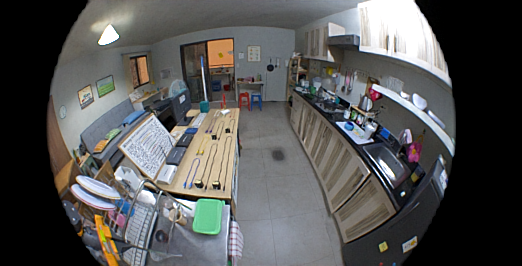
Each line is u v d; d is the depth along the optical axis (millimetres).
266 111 3496
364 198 625
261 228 1021
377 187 523
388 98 773
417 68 239
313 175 1598
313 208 1163
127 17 676
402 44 284
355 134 963
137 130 635
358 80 1229
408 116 513
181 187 619
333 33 1253
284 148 2146
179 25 2027
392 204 318
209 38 3122
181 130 1162
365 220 521
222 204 502
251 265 660
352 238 562
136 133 619
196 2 1158
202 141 1016
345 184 884
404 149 547
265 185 1514
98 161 1027
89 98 1006
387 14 265
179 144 914
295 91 2236
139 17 890
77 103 643
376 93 936
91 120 1128
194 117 1411
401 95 527
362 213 587
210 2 1261
